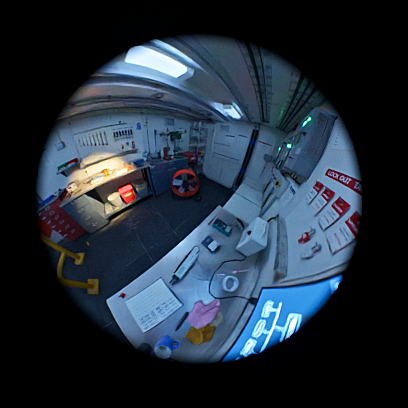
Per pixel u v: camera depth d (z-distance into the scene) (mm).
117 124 880
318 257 95
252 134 1565
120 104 627
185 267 420
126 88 298
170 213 1726
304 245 189
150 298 249
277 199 806
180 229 1468
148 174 1577
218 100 870
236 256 519
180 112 1650
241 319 151
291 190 535
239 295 304
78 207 596
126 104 643
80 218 647
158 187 1929
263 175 1961
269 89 298
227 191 2653
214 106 1077
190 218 1690
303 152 287
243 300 266
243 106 862
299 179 446
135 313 154
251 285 327
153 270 391
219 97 771
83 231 769
